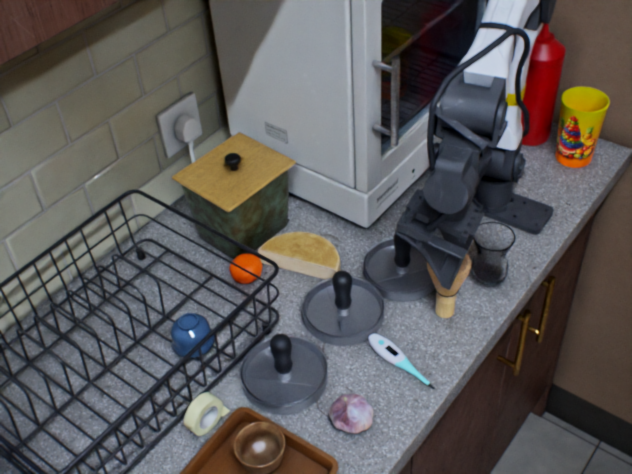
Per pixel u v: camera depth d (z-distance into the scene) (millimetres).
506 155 1241
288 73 1223
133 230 1368
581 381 1940
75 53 1122
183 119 1321
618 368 1833
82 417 1105
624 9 1327
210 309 1206
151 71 1253
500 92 967
